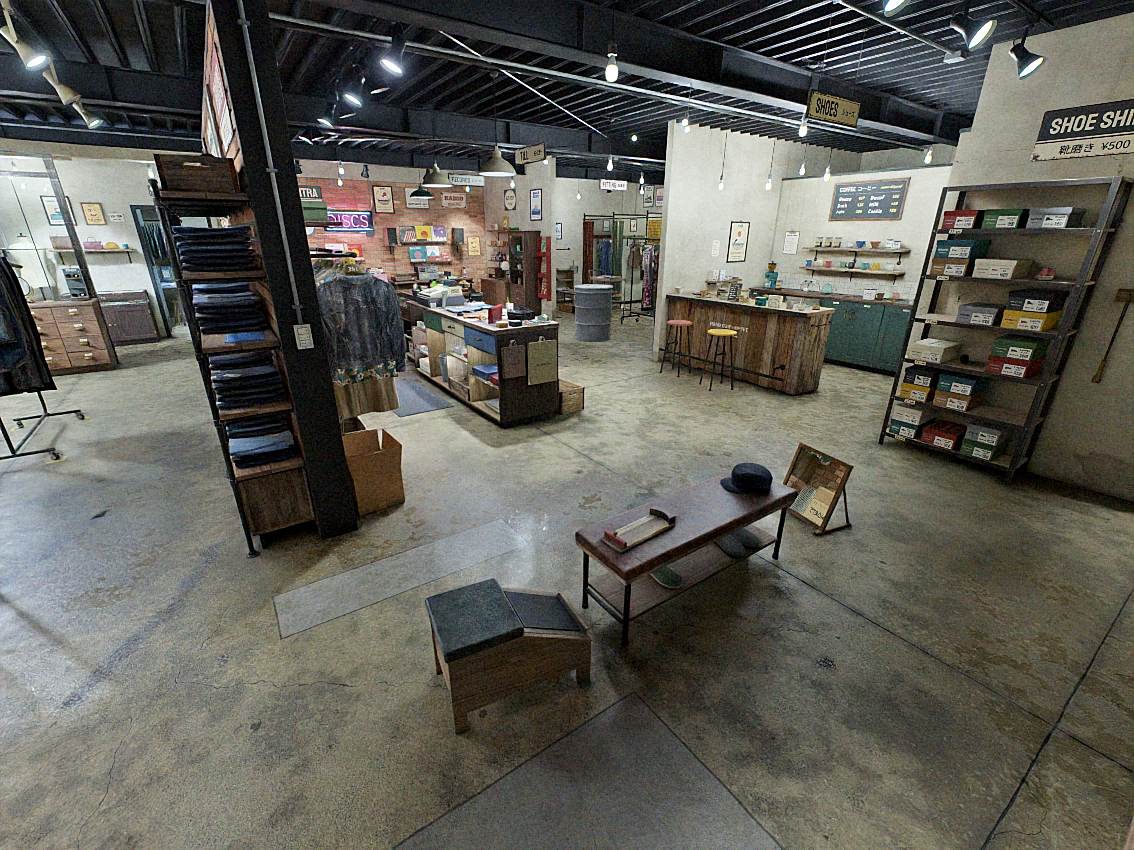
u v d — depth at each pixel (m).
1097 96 3.118
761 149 6.851
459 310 5.108
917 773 1.670
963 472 3.764
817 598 2.468
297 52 3.812
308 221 2.916
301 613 2.368
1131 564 2.723
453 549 2.846
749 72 3.706
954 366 3.720
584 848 1.466
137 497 3.400
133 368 6.605
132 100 4.056
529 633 1.816
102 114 5.495
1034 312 3.297
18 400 5.350
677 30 3.172
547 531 3.018
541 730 1.813
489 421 4.769
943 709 1.894
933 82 4.331
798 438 4.382
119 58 3.726
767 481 2.553
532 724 1.835
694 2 2.803
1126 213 3.118
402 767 1.687
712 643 2.197
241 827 1.517
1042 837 1.494
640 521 2.305
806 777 1.657
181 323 9.848
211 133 3.622
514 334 4.332
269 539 2.937
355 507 3.236
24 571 2.659
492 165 4.135
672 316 6.709
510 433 4.485
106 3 2.997
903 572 2.657
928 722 1.844
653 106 5.145
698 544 2.222
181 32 3.231
